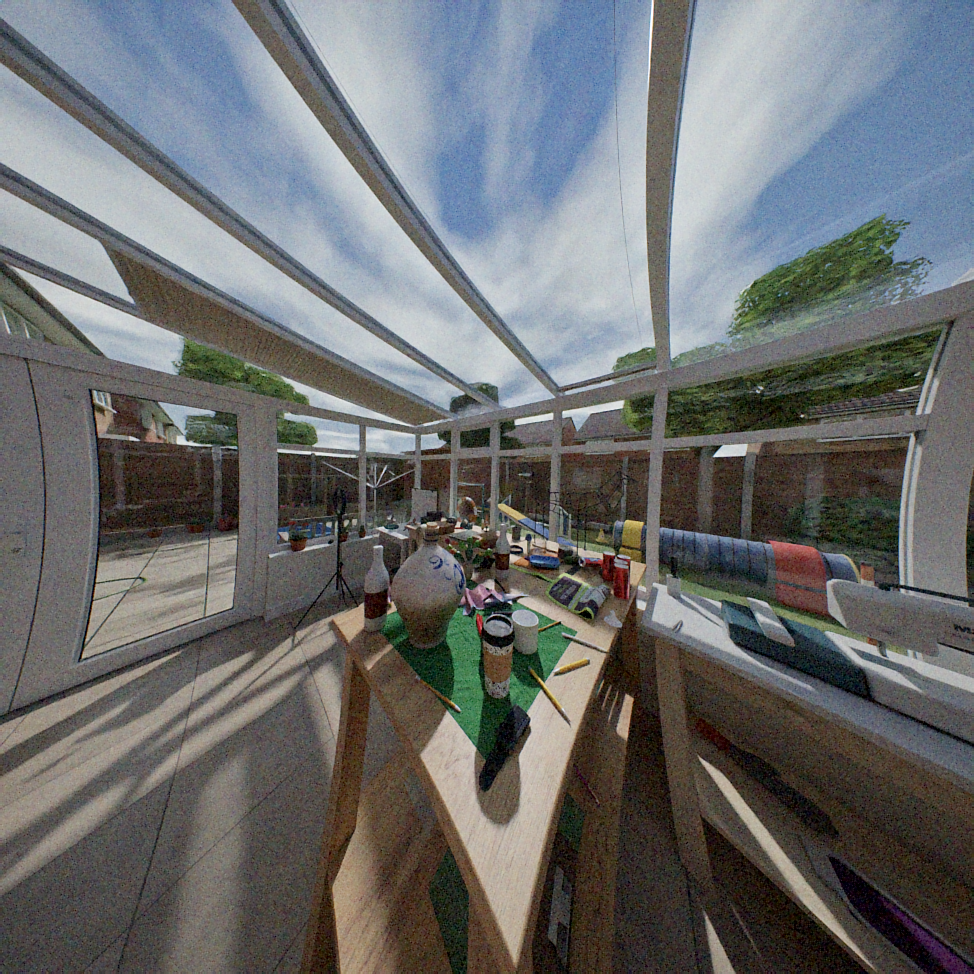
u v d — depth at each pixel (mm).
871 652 957
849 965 1028
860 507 3881
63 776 1436
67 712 1738
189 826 1179
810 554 3097
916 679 875
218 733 1458
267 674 1754
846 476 4169
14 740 1649
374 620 796
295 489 6756
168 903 1045
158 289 1622
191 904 1031
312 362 2096
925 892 1029
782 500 4468
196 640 2142
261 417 2294
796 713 852
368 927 778
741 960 973
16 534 1702
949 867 1127
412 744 501
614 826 929
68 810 1318
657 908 1000
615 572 1063
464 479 7540
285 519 5971
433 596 665
